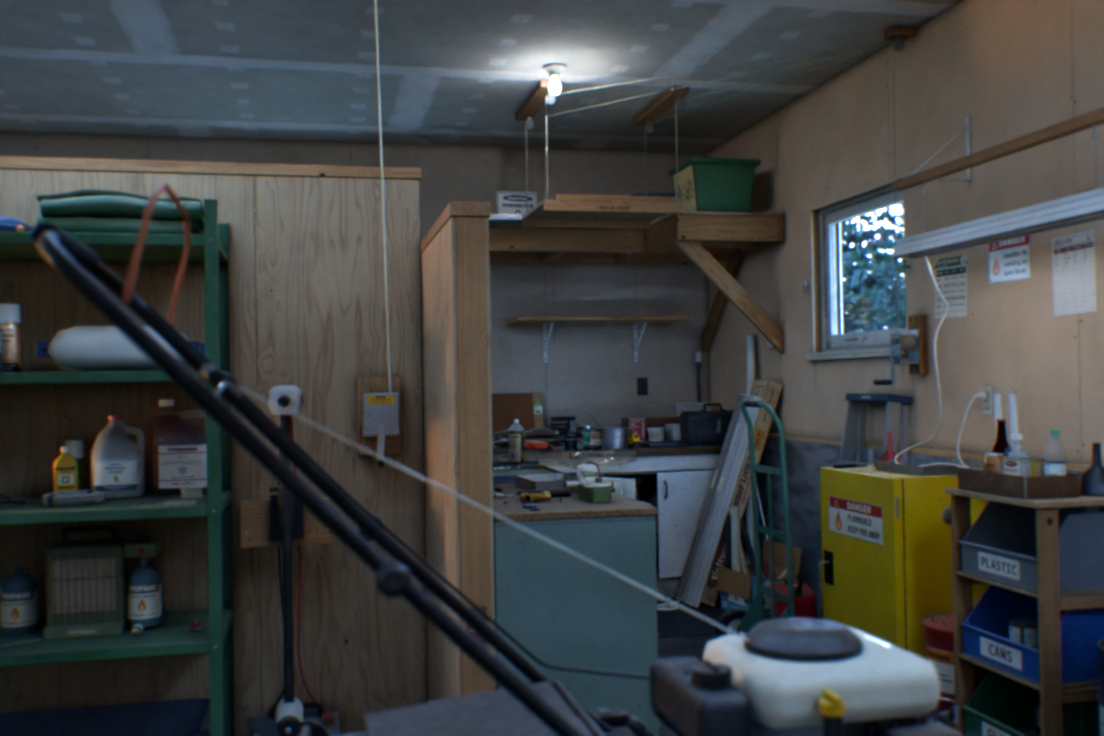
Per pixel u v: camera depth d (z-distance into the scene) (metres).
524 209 6.427
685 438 6.454
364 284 3.563
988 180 4.222
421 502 3.593
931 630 3.824
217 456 2.999
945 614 3.980
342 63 5.075
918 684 1.529
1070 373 3.780
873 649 1.605
